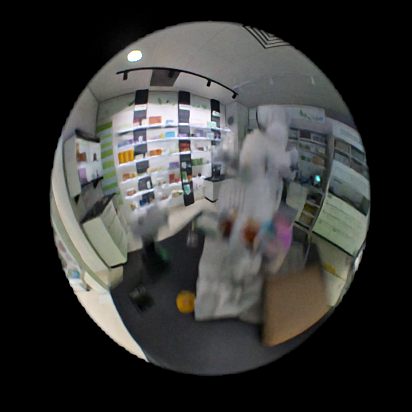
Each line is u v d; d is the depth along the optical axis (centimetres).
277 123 22.3
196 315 12.9
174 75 87.3
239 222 16.7
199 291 17.7
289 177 43.8
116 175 135.8
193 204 273.7
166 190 224.3
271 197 13.0
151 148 170.3
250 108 229.2
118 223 112.2
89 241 48.4
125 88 61.5
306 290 9.3
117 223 108.2
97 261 53.9
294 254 23.8
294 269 18.9
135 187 172.9
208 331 9.4
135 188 161.3
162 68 58.7
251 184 16.8
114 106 74.1
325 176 105.9
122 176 146.2
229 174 317.7
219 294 15.2
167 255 27.0
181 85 124.8
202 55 48.9
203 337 7.9
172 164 195.9
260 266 23.9
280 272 20.0
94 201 82.8
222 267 23.0
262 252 28.5
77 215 34.3
